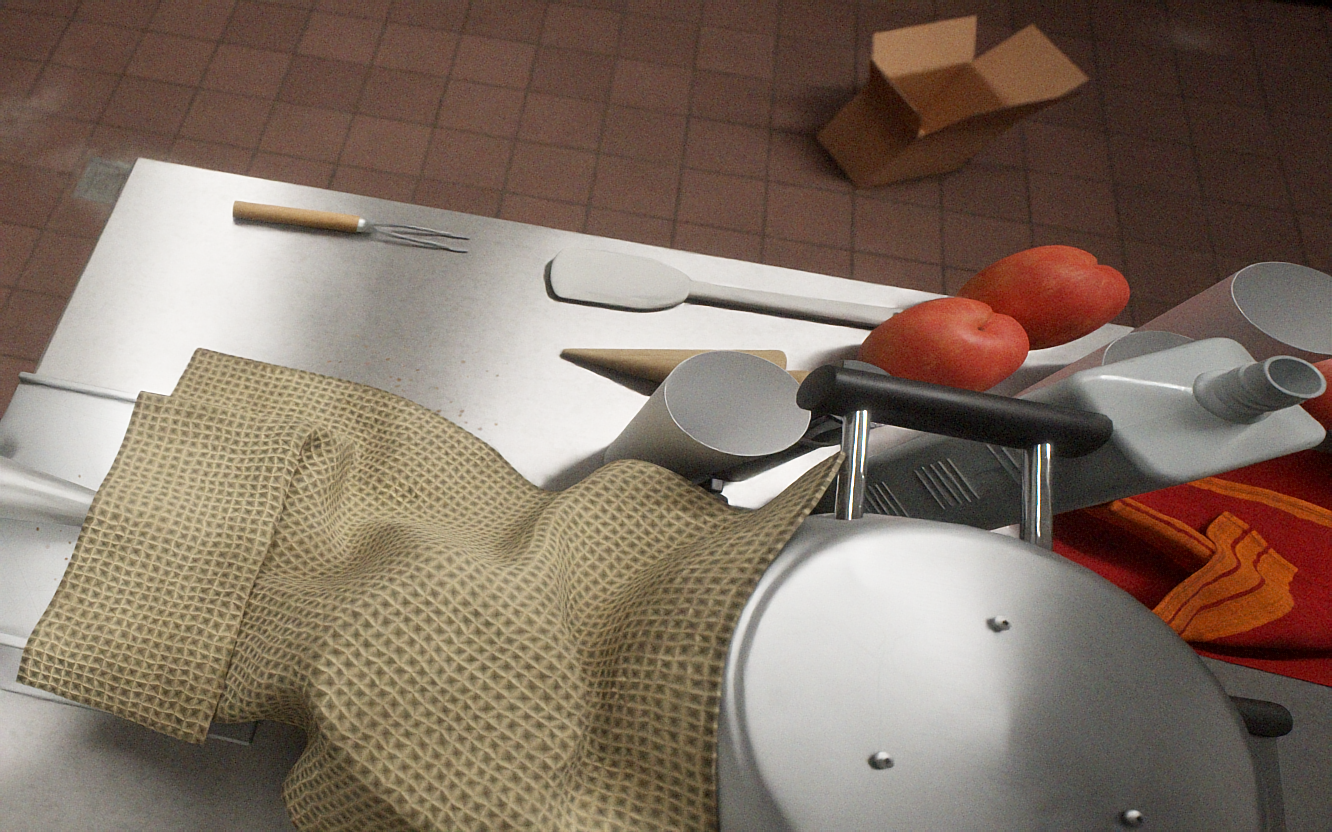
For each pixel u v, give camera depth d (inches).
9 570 16.49
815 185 67.73
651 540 15.35
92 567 16.06
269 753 17.43
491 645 12.61
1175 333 18.24
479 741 12.08
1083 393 13.16
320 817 13.18
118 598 15.80
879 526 12.00
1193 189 67.78
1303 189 67.85
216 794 17.09
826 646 11.11
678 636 11.90
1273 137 70.17
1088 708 10.75
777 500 13.75
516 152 68.98
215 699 14.65
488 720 12.21
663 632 12.17
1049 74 60.98
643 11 75.84
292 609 14.29
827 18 75.60
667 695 11.62
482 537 16.97
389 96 71.44
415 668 12.49
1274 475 20.07
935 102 68.14
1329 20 75.84
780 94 71.78
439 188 67.40
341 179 67.72
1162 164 68.84
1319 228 66.24
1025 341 18.32
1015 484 14.68
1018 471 14.55
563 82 72.21
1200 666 11.10
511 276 22.34
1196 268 64.60
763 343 21.53
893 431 20.53
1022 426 12.76
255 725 17.22
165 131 69.71
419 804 11.68
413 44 73.98
